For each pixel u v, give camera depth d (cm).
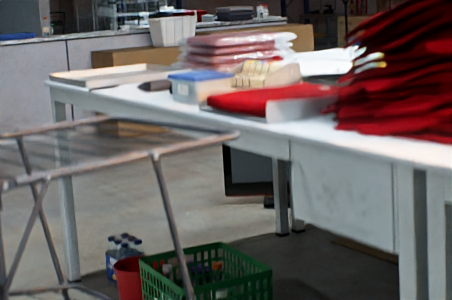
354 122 212.6
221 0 1762.5
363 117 211.2
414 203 180.8
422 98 196.7
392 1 1530.0
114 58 762.6
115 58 763.1
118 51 778.1
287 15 1805.8
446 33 193.3
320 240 437.4
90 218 508.7
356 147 191.9
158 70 392.4
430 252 177.8
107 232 476.7
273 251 424.4
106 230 480.8
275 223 450.4
